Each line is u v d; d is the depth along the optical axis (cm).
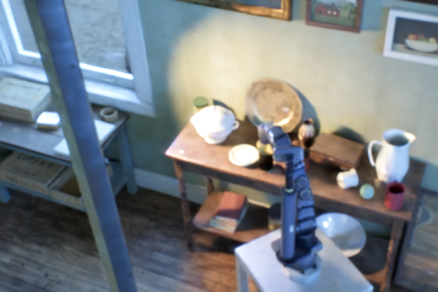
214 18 290.8
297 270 252.9
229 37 294.3
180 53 313.8
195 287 337.9
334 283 252.6
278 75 296.7
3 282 347.3
